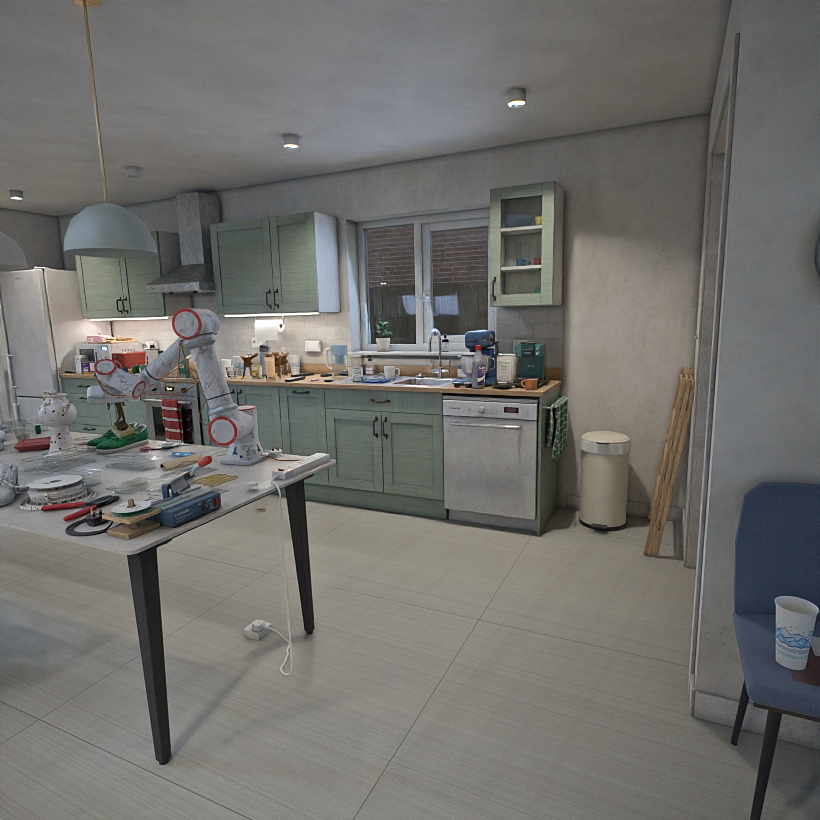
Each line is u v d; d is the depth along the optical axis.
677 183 3.248
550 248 3.306
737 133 1.537
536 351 3.340
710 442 1.782
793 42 1.453
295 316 4.565
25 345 5.113
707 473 1.800
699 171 3.192
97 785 1.626
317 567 3.018
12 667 2.198
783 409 1.598
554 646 2.251
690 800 1.529
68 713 1.930
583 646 2.246
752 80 1.504
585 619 2.443
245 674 2.120
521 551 3.159
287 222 4.074
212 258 4.436
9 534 3.604
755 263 1.569
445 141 3.513
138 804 1.558
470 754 1.707
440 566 2.994
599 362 3.601
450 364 4.044
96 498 1.878
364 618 2.494
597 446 3.356
